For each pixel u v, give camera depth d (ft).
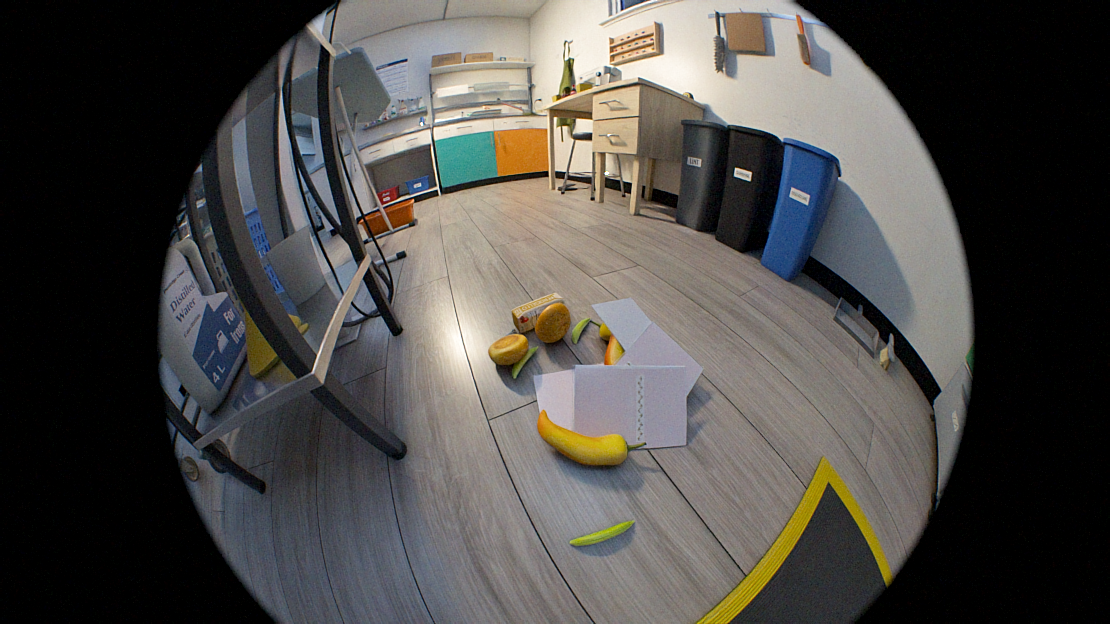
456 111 6.402
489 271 2.200
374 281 1.232
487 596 0.498
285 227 0.705
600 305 1.329
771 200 2.305
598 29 2.772
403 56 3.255
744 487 0.761
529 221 3.438
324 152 0.572
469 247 2.728
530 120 6.765
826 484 0.598
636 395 1.036
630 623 0.411
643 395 1.034
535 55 5.333
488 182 8.006
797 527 0.510
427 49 3.525
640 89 2.171
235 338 0.395
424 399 1.155
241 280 0.193
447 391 1.202
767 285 2.114
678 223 3.585
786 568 0.382
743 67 1.410
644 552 0.636
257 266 0.241
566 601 0.504
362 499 0.696
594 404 1.031
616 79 3.077
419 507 0.738
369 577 0.420
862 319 1.541
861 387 0.988
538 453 0.970
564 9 2.659
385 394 1.160
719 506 0.724
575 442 0.886
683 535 0.664
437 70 4.370
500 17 3.403
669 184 4.403
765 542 0.536
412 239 3.310
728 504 0.721
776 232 2.119
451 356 1.393
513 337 1.346
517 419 1.094
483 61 4.742
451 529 0.692
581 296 1.844
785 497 0.661
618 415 1.013
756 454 0.866
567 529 0.727
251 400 0.324
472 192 6.765
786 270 2.198
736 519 0.661
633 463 0.923
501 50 4.930
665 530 0.692
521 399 1.177
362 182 5.272
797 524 0.521
